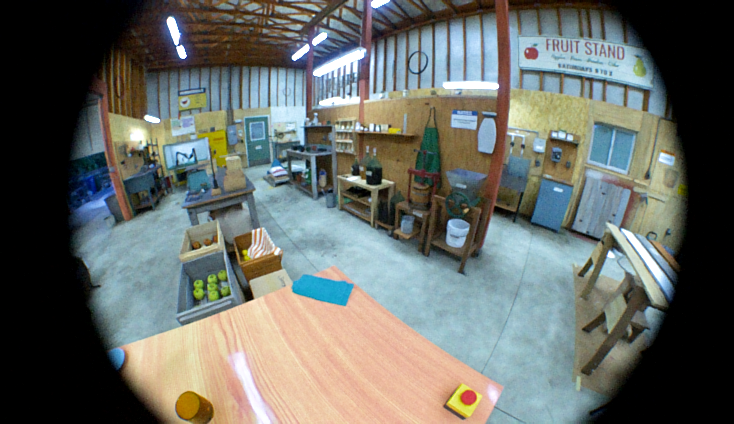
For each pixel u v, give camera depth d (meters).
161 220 2.459
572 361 0.718
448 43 3.383
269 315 0.579
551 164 2.674
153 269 1.370
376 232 2.675
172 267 1.504
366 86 2.832
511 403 0.623
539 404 0.550
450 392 0.352
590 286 1.185
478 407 0.295
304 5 3.500
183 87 4.219
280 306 0.628
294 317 0.591
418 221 2.578
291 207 3.371
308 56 3.802
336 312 0.636
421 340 0.530
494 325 1.225
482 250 2.247
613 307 0.646
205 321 0.476
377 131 2.730
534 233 2.579
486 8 2.461
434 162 2.255
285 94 7.215
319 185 4.023
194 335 0.407
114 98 1.661
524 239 2.432
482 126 1.720
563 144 2.418
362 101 2.923
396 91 4.798
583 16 1.327
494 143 1.688
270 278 1.075
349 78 6.081
